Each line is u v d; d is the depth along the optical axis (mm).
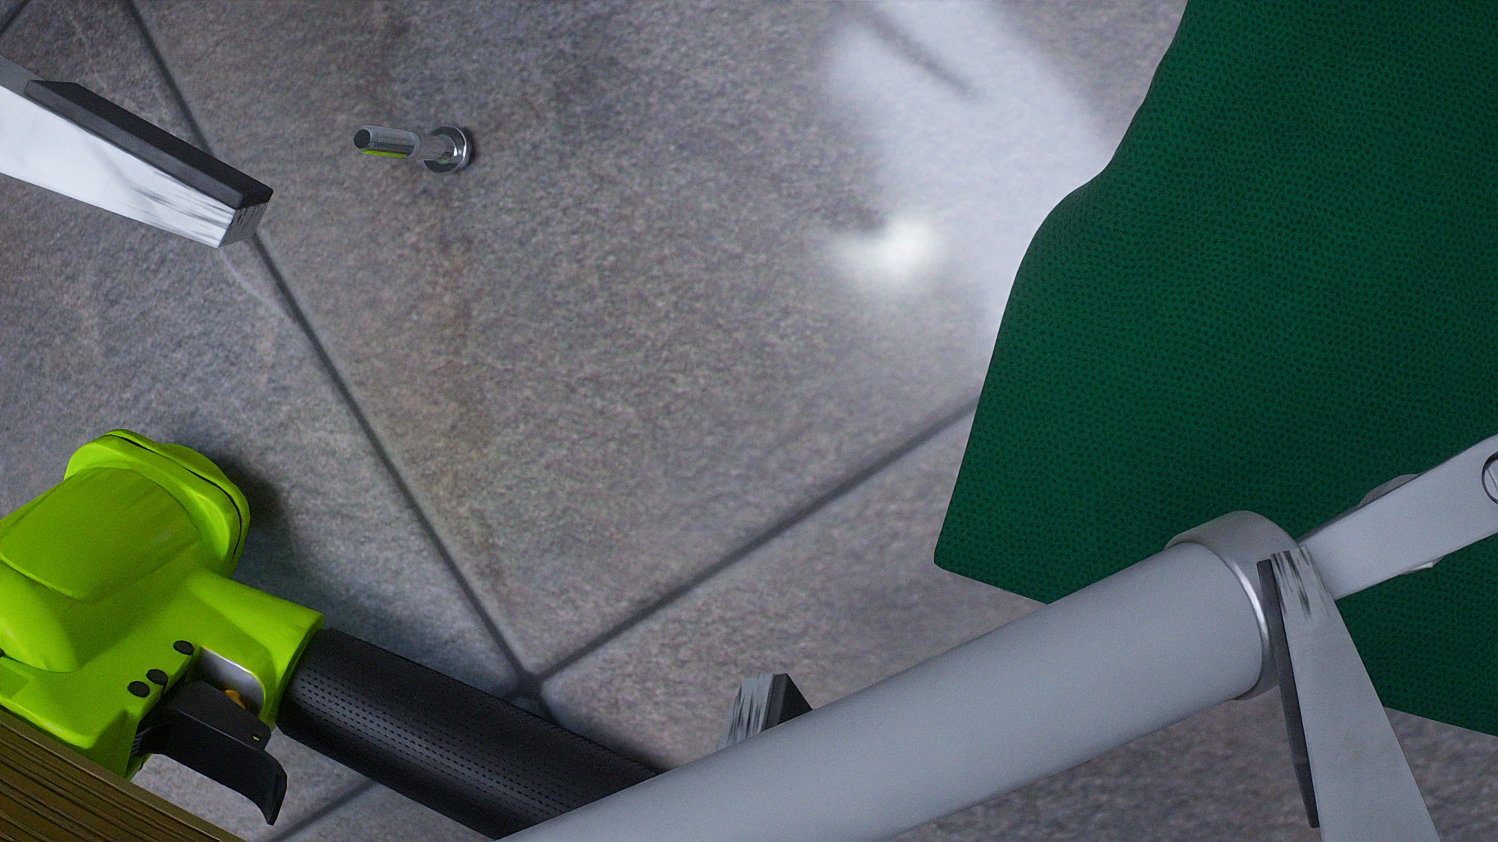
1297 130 303
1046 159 328
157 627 316
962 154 334
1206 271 316
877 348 348
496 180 372
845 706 151
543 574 386
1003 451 341
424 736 343
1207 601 156
